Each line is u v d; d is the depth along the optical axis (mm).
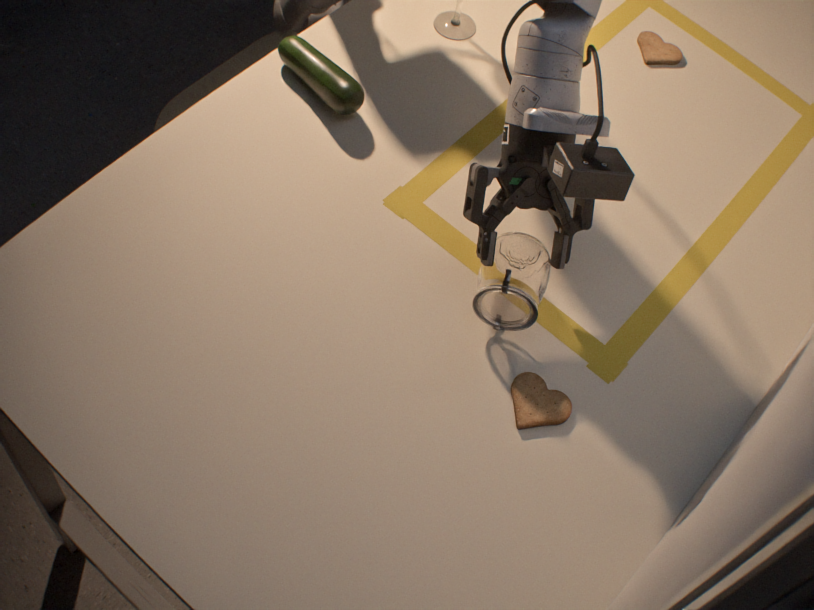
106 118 2185
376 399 1034
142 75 2265
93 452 962
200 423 995
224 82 1882
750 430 937
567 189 912
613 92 1316
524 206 1049
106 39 2316
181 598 904
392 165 1200
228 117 1210
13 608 1591
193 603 896
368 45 1304
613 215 1202
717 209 1231
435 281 1120
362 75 1273
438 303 1105
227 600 902
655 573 772
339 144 1207
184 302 1066
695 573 556
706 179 1255
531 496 998
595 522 990
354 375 1046
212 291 1077
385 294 1103
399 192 1179
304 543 943
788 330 1146
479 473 1004
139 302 1058
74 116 2178
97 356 1018
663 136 1285
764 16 1459
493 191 1198
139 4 2393
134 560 1674
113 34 2328
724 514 640
